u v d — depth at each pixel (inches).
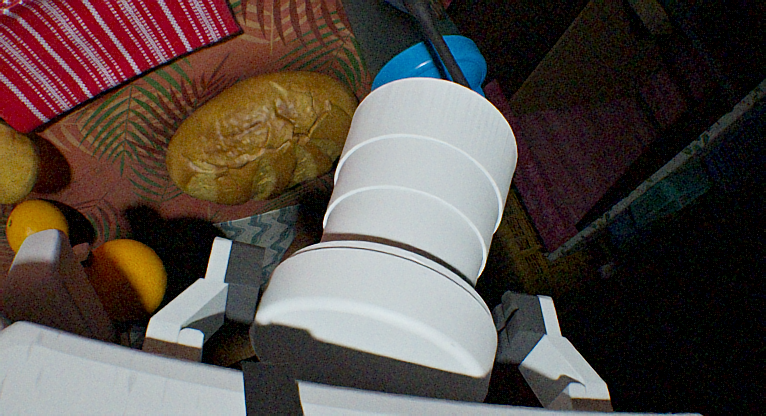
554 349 6.62
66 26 16.51
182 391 4.63
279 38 22.67
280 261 46.53
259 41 22.33
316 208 39.87
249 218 36.83
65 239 16.84
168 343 5.25
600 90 124.42
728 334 299.55
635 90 132.93
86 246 19.22
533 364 6.94
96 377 4.45
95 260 19.58
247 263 6.30
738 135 74.36
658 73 132.22
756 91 63.87
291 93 23.13
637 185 87.70
